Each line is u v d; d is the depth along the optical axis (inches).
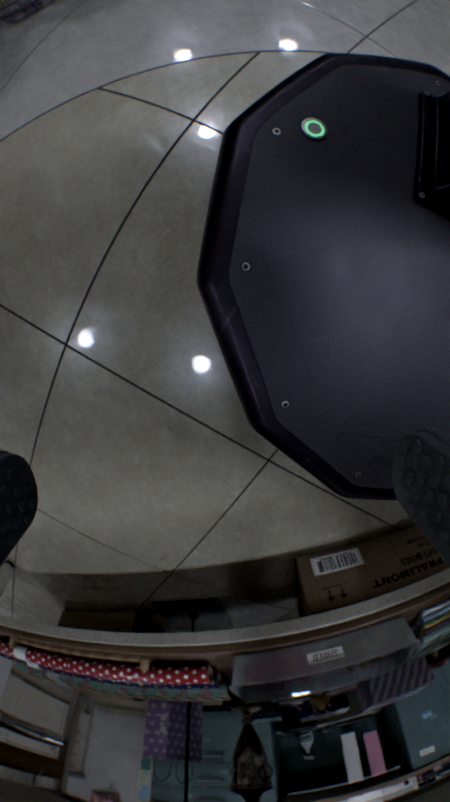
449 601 17.08
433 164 5.64
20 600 33.92
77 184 13.98
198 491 23.82
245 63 10.40
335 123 5.82
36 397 20.06
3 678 42.15
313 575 25.21
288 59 10.07
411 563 22.91
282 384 9.40
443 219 6.93
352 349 8.93
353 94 5.21
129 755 50.96
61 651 19.06
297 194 6.96
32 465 22.69
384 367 9.19
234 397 20.48
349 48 8.90
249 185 6.86
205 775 35.26
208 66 10.50
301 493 24.20
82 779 37.71
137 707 67.20
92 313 17.75
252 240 7.56
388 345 8.87
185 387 20.10
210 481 23.41
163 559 27.57
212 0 6.65
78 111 11.39
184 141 13.27
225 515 25.00
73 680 20.59
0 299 16.74
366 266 7.82
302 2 6.39
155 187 14.57
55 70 9.02
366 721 50.93
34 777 31.75
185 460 22.53
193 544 26.57
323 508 25.05
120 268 16.65
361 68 4.59
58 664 18.02
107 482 23.38
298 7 6.83
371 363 9.13
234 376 9.61
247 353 8.99
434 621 16.51
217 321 8.72
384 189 6.71
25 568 29.61
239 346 8.90
